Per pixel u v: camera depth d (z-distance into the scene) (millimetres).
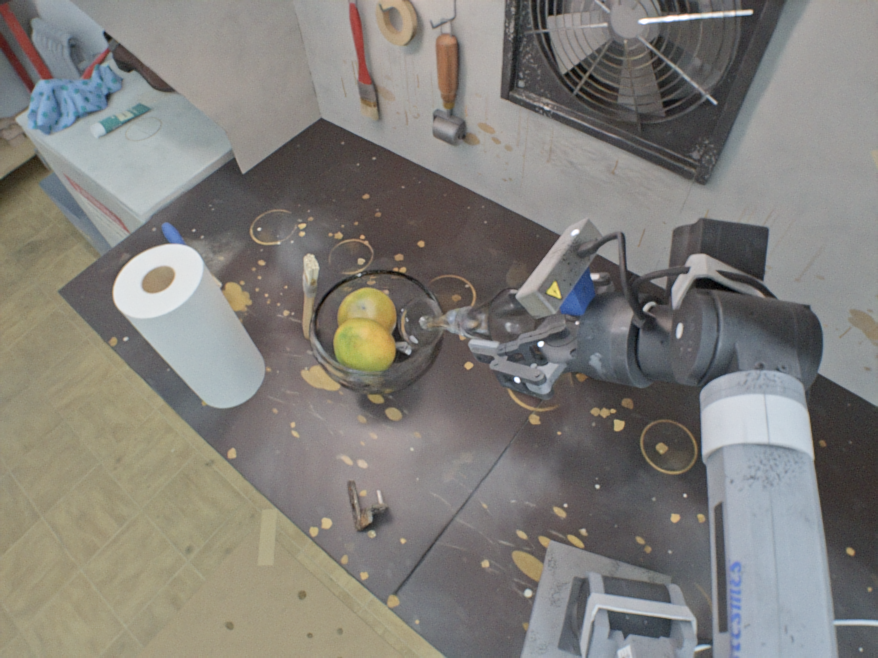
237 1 804
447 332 789
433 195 947
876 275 571
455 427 708
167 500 1571
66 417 1736
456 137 828
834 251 588
